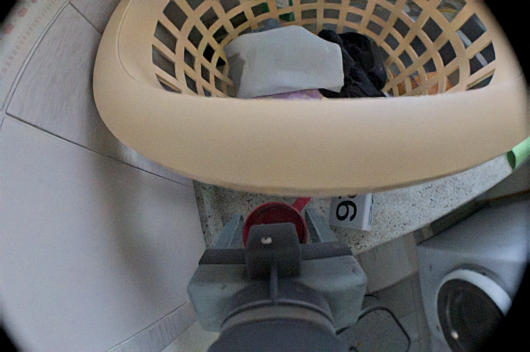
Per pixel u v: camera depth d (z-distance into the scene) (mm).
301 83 272
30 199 71
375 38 282
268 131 65
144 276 143
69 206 97
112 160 152
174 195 239
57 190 91
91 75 137
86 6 126
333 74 258
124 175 160
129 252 137
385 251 996
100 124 143
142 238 158
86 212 110
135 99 87
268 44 265
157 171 217
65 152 102
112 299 103
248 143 66
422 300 846
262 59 267
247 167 68
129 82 94
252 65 276
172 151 77
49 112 92
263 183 68
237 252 137
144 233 163
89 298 87
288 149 62
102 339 80
